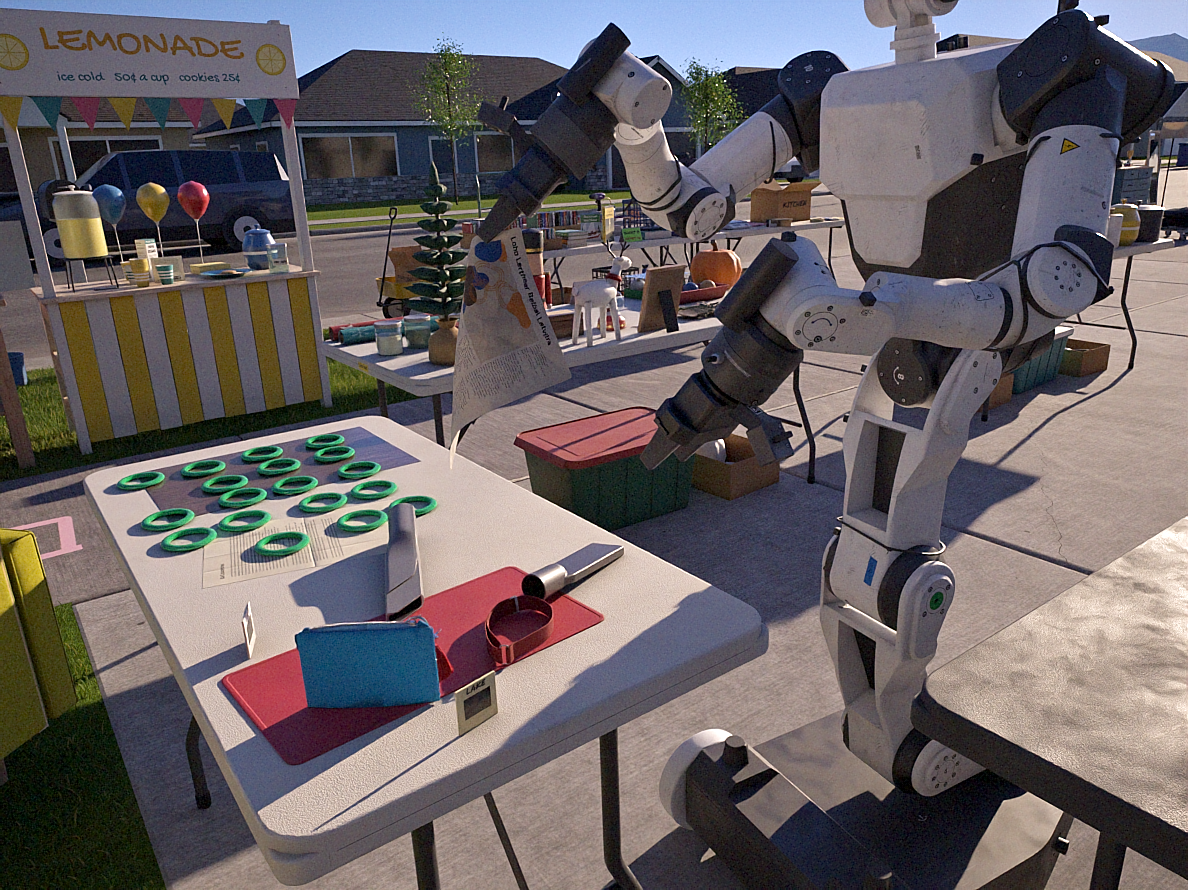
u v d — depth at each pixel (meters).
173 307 4.254
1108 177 0.918
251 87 4.208
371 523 1.346
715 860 1.642
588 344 2.598
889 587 1.302
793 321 0.830
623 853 1.666
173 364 4.316
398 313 7.336
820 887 1.338
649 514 3.183
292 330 4.628
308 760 0.825
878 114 1.109
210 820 1.789
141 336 4.271
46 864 1.665
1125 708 0.859
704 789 1.572
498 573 1.184
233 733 0.869
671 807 1.651
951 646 2.317
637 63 1.029
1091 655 0.949
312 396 4.781
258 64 4.202
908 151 1.088
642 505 3.146
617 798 1.118
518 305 1.122
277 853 0.736
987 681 0.910
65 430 4.501
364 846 0.761
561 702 0.900
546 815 1.770
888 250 1.185
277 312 4.558
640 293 3.428
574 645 1.005
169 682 2.280
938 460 1.264
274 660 0.993
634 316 3.076
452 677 0.947
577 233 5.544
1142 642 0.971
